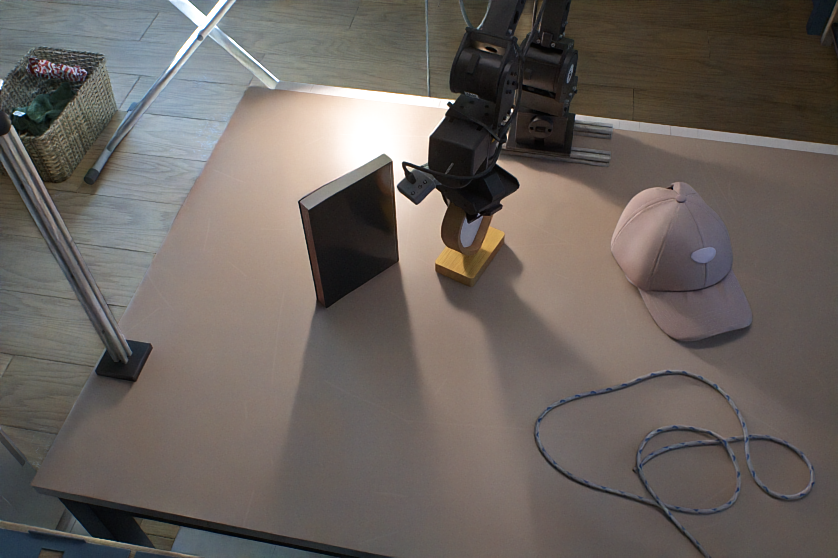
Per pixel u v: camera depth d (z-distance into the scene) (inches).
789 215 51.46
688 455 40.88
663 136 56.47
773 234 50.43
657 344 45.25
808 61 109.02
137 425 42.41
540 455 41.00
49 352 80.16
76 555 30.97
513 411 42.65
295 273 48.93
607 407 42.72
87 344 80.72
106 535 45.55
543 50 49.16
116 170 97.01
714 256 45.01
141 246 89.07
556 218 51.56
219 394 43.56
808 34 112.88
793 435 41.51
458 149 38.11
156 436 41.99
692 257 44.75
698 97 104.35
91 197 94.12
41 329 81.99
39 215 35.59
